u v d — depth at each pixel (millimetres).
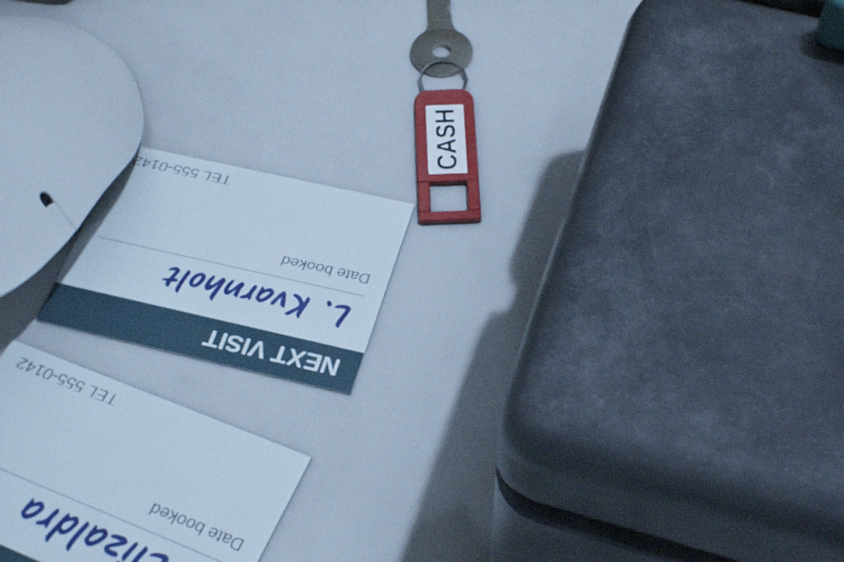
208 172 435
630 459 234
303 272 413
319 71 460
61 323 404
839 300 248
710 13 289
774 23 287
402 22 472
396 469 377
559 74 457
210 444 381
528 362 245
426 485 374
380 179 434
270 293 409
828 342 243
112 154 415
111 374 396
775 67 280
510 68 459
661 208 261
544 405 238
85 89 426
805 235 257
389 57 463
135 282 412
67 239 395
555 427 236
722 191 263
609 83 288
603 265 254
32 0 482
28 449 381
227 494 372
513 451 242
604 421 236
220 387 392
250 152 441
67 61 432
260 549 363
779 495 229
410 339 400
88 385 392
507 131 444
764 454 231
